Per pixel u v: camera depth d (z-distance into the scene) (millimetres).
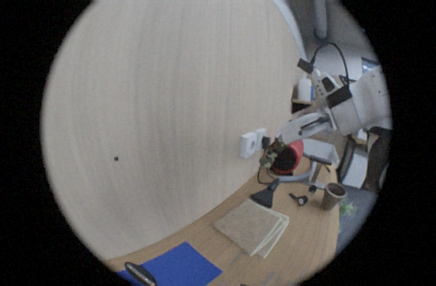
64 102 93
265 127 634
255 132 525
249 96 455
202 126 317
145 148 219
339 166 1881
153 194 244
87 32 87
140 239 219
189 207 339
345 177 1442
